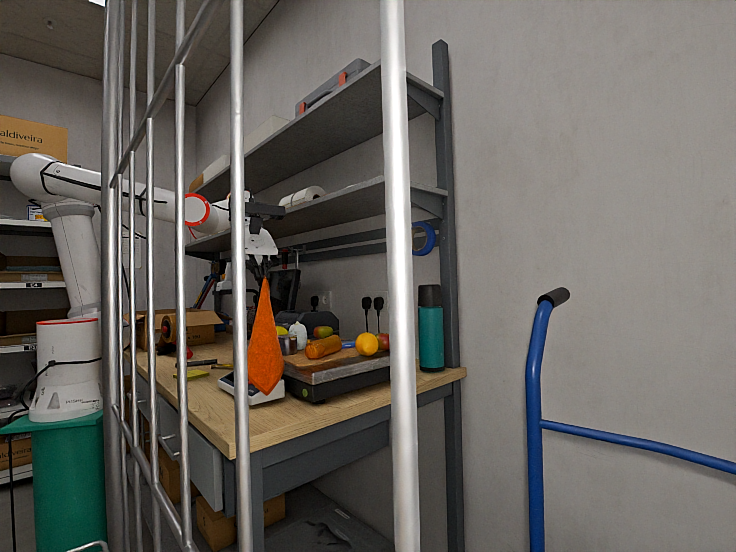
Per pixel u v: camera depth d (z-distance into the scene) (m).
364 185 0.989
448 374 1.044
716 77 0.687
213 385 0.976
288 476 0.863
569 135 0.897
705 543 0.696
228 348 1.561
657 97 0.760
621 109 0.811
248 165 1.706
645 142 0.778
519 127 0.994
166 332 1.374
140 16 2.120
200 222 0.840
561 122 0.911
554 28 0.919
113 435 0.464
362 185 0.996
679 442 0.733
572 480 0.890
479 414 1.090
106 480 0.462
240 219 0.145
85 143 2.686
